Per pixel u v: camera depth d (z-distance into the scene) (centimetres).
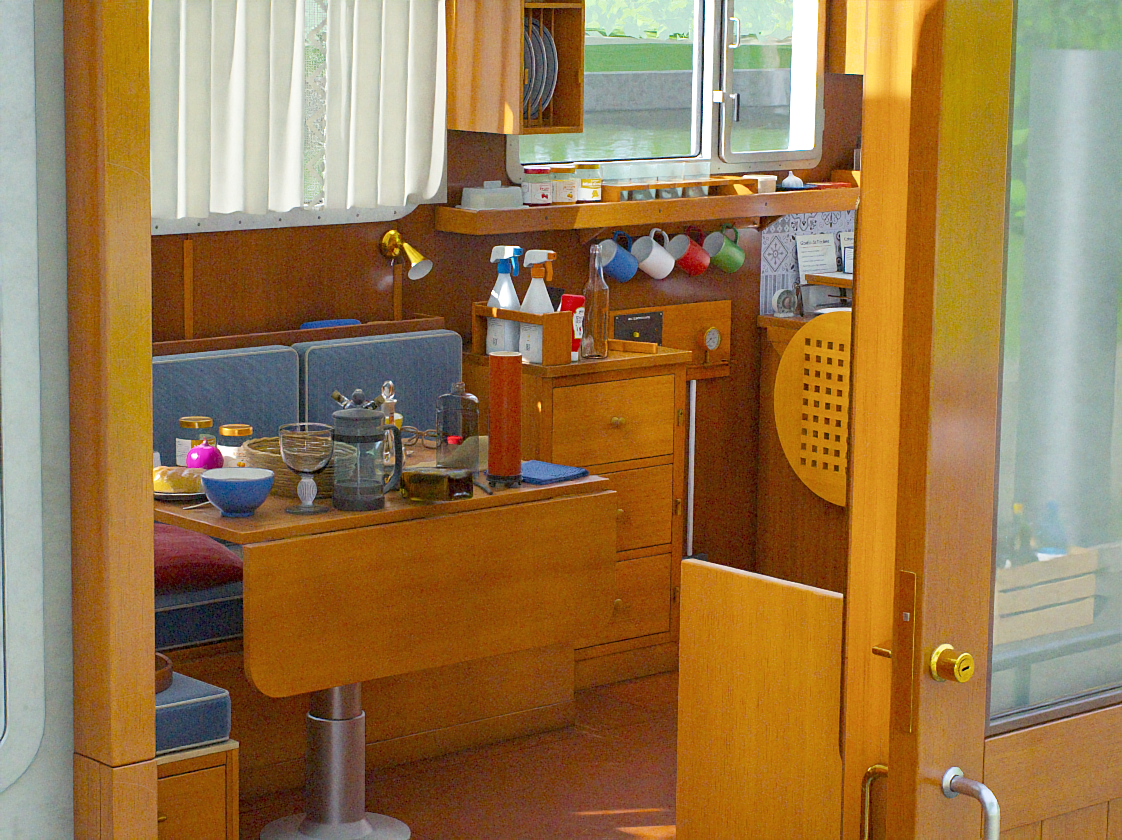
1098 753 256.8
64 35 179.8
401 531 516.1
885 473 244.8
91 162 178.9
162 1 612.1
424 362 649.9
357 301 663.2
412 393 648.6
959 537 239.6
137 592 183.5
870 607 247.7
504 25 652.4
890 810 242.8
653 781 598.1
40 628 184.3
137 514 182.7
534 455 655.9
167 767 490.9
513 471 541.1
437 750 614.9
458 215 668.6
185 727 492.7
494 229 667.6
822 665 280.7
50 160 180.7
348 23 644.3
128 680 183.9
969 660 238.4
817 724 282.0
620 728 639.5
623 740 629.6
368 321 666.2
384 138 660.3
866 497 246.8
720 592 290.8
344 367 634.6
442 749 615.8
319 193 645.6
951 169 232.7
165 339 628.6
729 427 752.4
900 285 241.4
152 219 621.6
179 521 509.7
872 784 247.5
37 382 181.7
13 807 185.1
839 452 738.4
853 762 251.1
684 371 682.3
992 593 244.2
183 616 566.3
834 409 726.4
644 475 677.8
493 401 539.3
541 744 625.5
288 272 648.8
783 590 283.9
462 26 663.9
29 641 183.9
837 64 757.2
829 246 768.3
